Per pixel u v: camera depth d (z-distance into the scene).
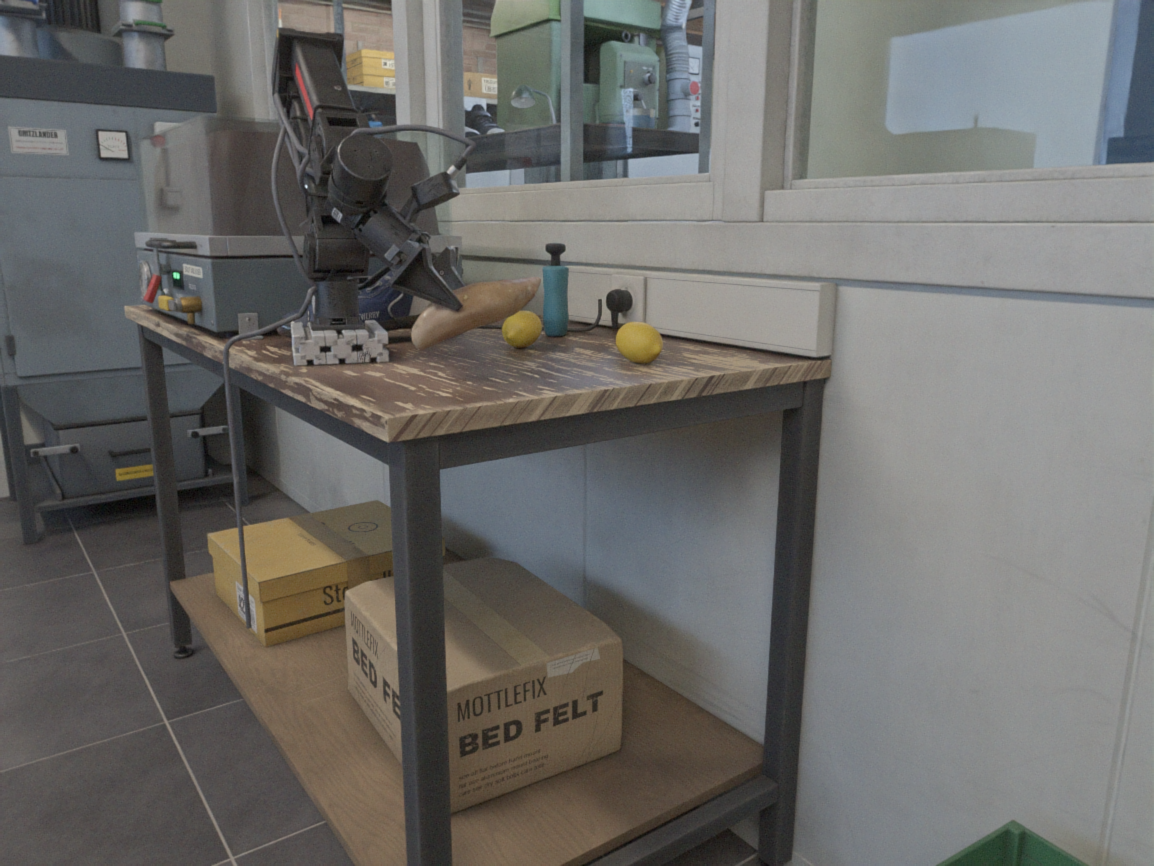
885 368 1.151
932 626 1.143
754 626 1.409
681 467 1.503
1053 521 0.997
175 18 3.375
